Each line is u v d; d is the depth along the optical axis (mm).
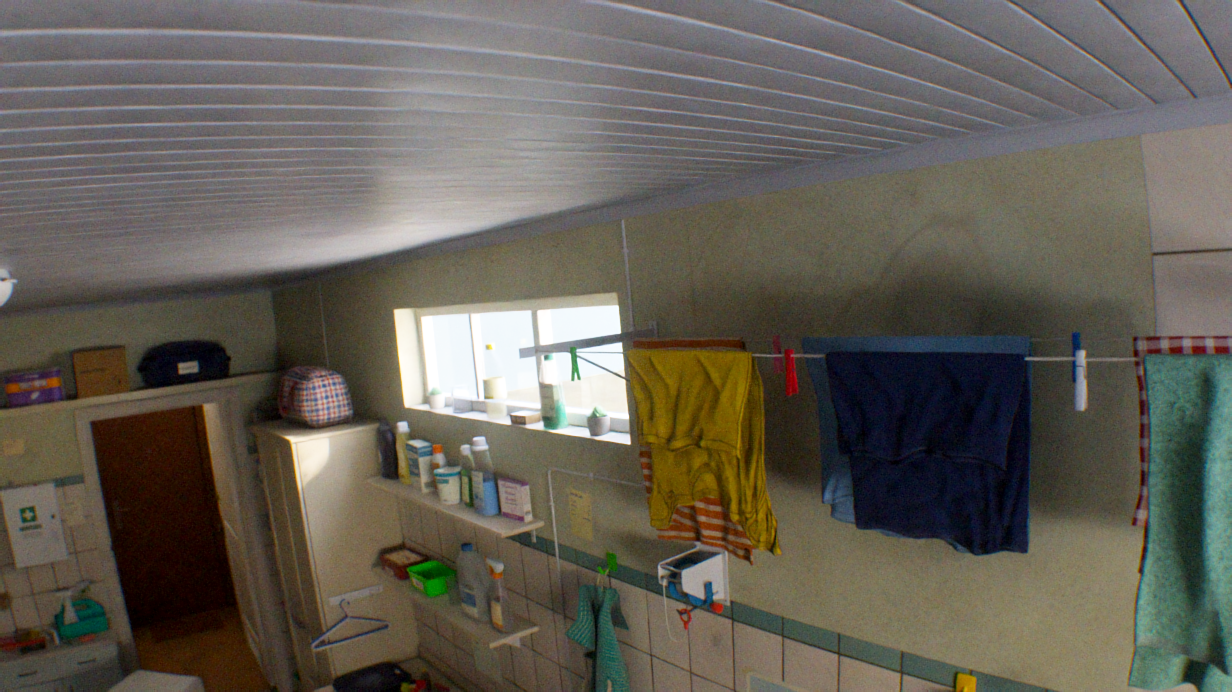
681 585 1746
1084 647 1071
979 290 1203
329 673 3151
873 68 715
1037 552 1145
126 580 5704
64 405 3674
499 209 1778
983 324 1204
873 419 997
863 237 1383
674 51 633
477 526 2417
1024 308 1139
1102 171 1001
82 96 530
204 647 5363
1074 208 1048
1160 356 687
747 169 1441
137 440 5821
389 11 476
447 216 1811
